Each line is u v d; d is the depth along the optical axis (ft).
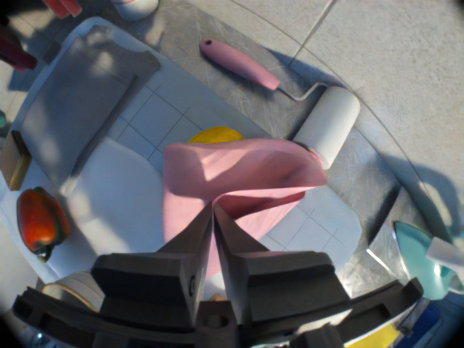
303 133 0.666
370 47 0.430
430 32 0.234
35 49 1.298
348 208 0.756
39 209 0.469
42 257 0.402
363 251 0.818
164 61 0.704
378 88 0.539
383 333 0.825
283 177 0.579
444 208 0.628
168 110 0.693
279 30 0.643
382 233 0.777
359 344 0.807
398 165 0.769
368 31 0.388
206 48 0.722
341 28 0.450
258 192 0.428
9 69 1.083
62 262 0.624
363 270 0.818
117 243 0.660
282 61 0.816
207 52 0.728
